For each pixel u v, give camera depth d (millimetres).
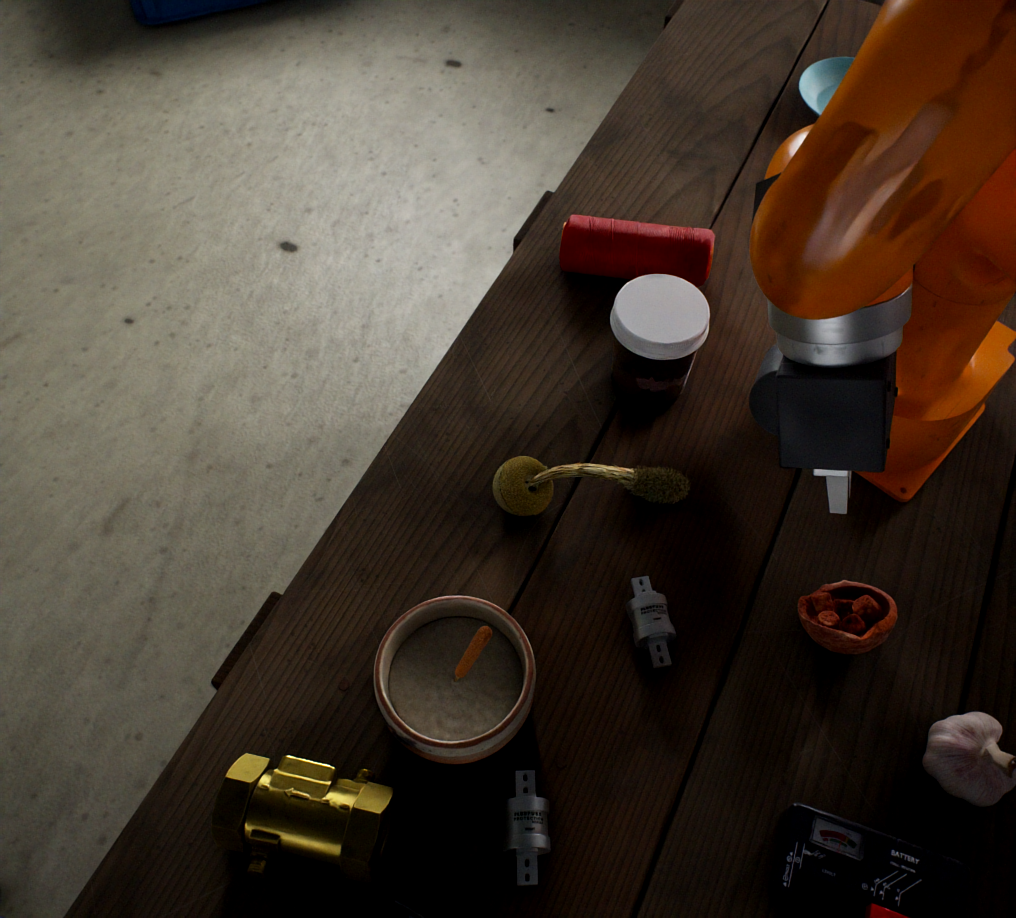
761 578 684
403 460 732
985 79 368
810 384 510
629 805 593
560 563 685
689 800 595
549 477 686
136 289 1707
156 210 1819
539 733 617
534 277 840
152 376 1599
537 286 834
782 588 677
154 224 1798
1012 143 389
